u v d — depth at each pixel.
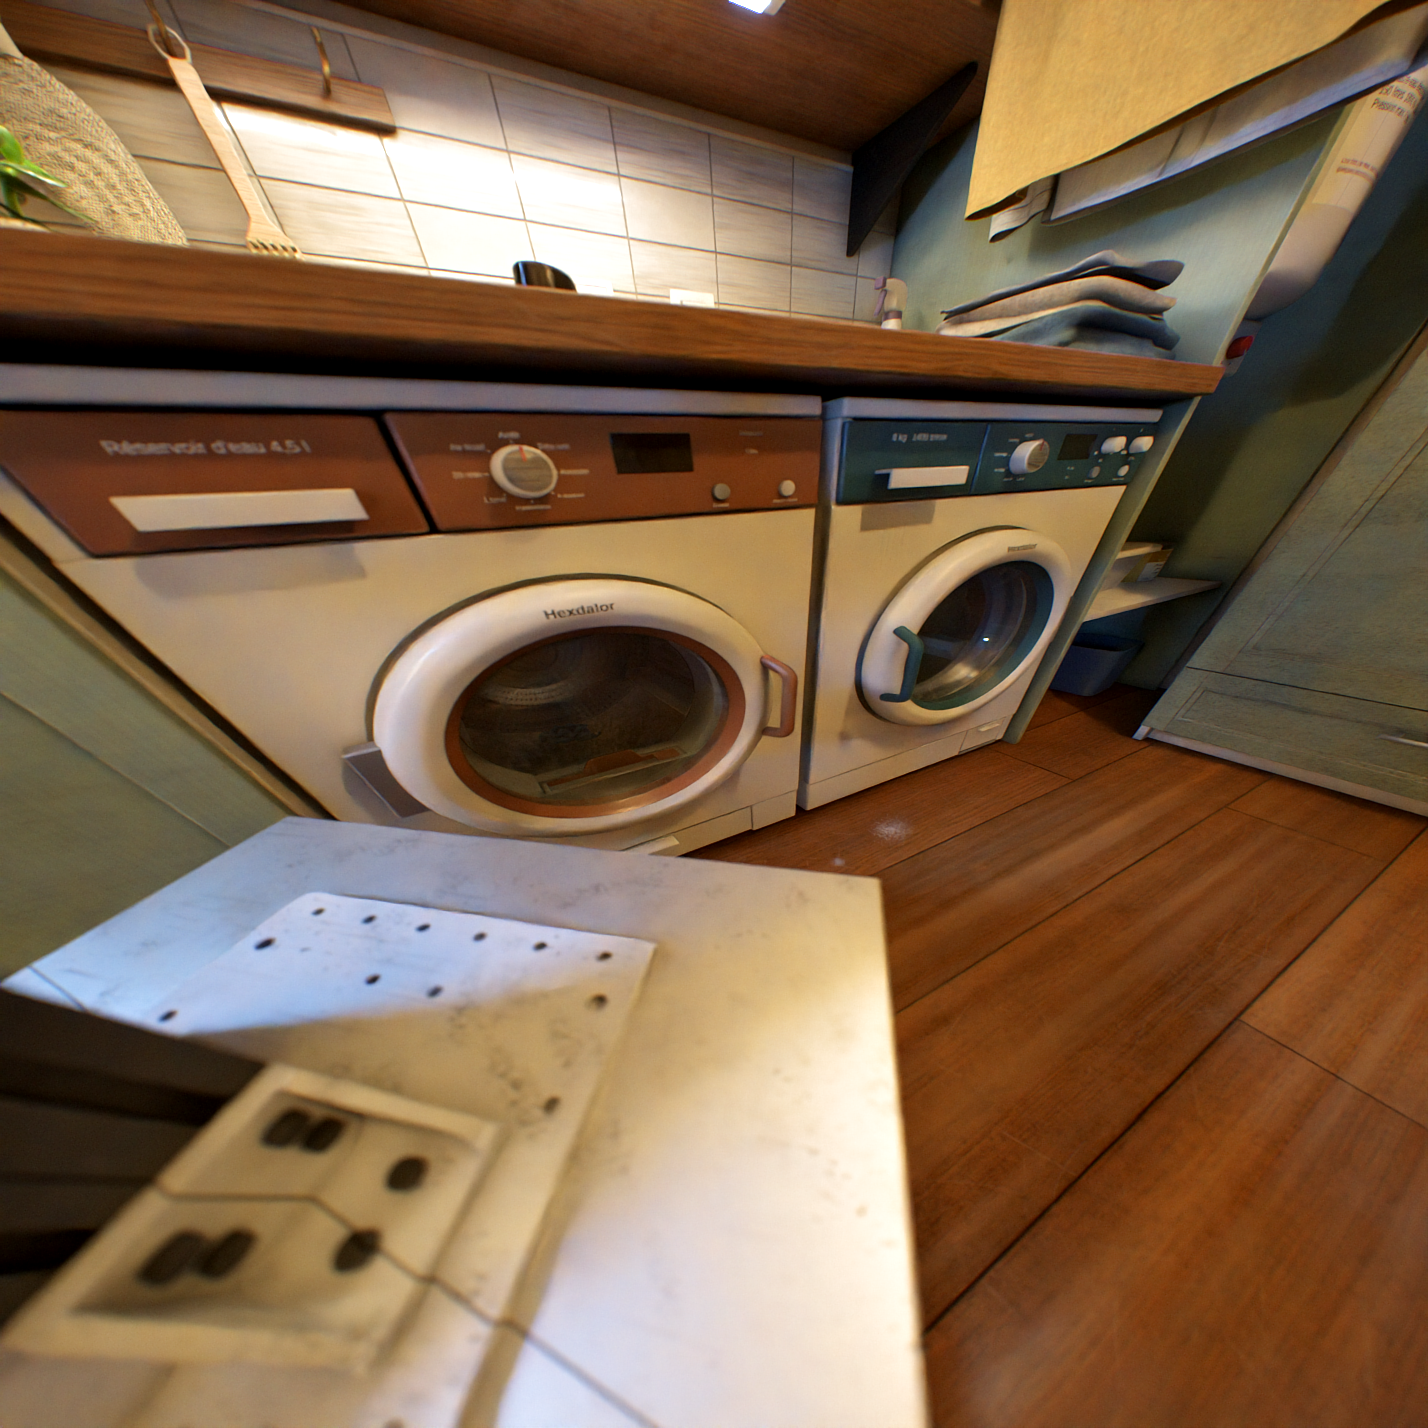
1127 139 0.512
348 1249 0.139
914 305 0.899
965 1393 0.337
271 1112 0.138
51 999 0.100
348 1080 0.191
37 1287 0.103
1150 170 0.559
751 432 0.438
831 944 0.246
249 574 0.342
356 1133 0.167
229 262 0.235
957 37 0.583
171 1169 0.122
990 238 0.701
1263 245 0.567
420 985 0.228
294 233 0.577
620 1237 0.152
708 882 0.290
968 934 0.680
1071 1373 0.342
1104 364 0.532
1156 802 0.930
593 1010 0.220
